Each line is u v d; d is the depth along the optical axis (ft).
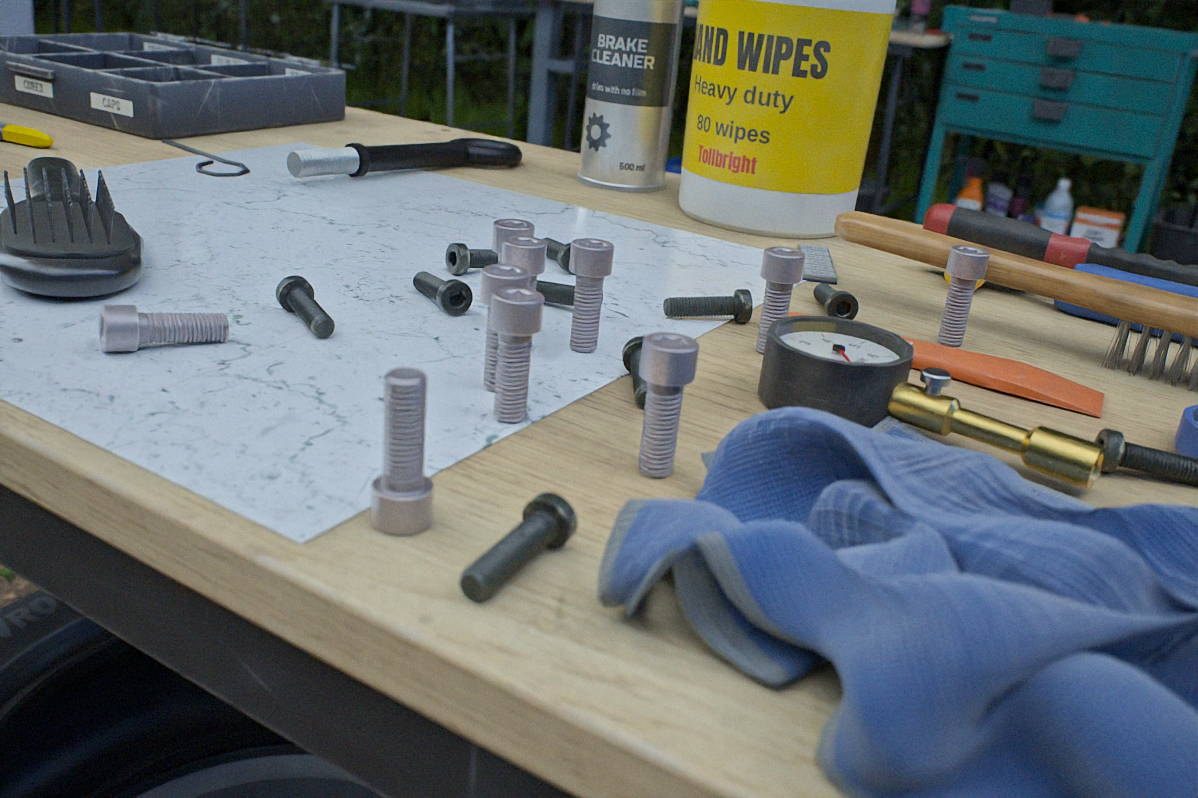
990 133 11.774
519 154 2.672
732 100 2.170
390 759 0.952
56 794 3.207
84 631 2.959
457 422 1.242
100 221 1.627
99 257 1.503
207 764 3.480
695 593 0.870
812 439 1.019
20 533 1.205
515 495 1.096
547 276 1.820
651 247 2.065
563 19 18.737
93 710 3.363
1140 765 0.649
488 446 1.196
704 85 2.223
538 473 1.146
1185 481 1.268
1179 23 15.174
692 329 1.631
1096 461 1.183
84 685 3.317
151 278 1.621
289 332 1.462
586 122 2.534
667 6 2.388
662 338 1.135
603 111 2.478
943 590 0.736
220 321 1.386
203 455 1.108
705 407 1.358
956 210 2.270
